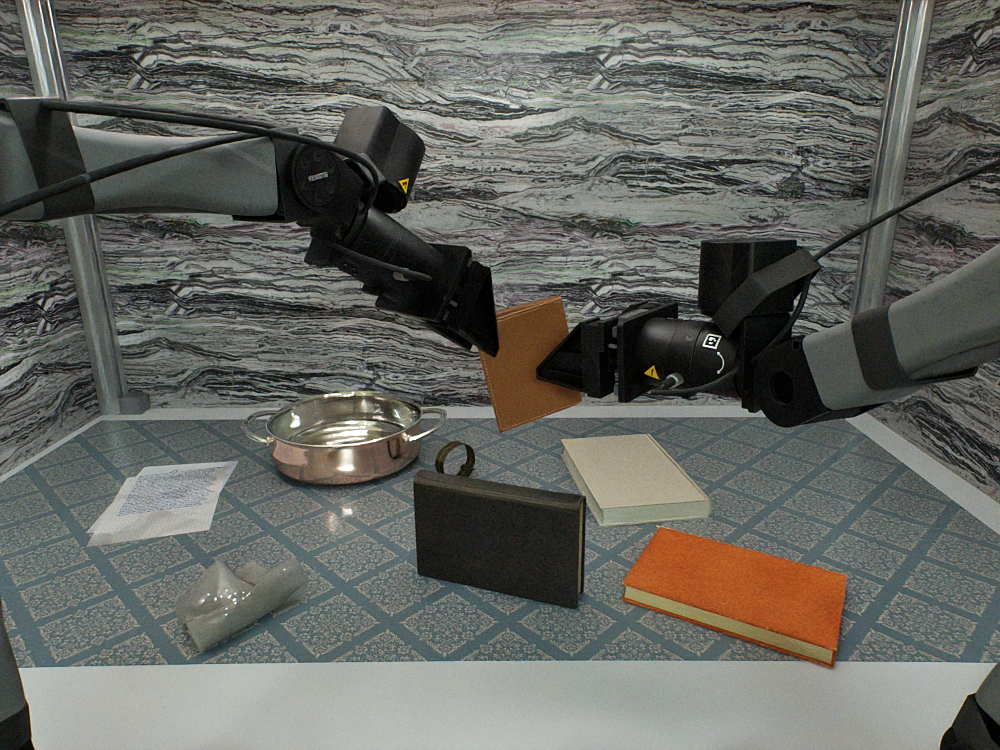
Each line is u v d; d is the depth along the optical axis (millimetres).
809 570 785
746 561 803
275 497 1012
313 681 654
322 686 648
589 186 1262
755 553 819
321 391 1381
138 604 770
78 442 1219
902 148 1206
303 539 898
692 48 1194
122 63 1200
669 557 811
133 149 373
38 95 1179
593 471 1023
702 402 1389
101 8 1175
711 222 1282
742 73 1206
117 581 813
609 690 641
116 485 1055
